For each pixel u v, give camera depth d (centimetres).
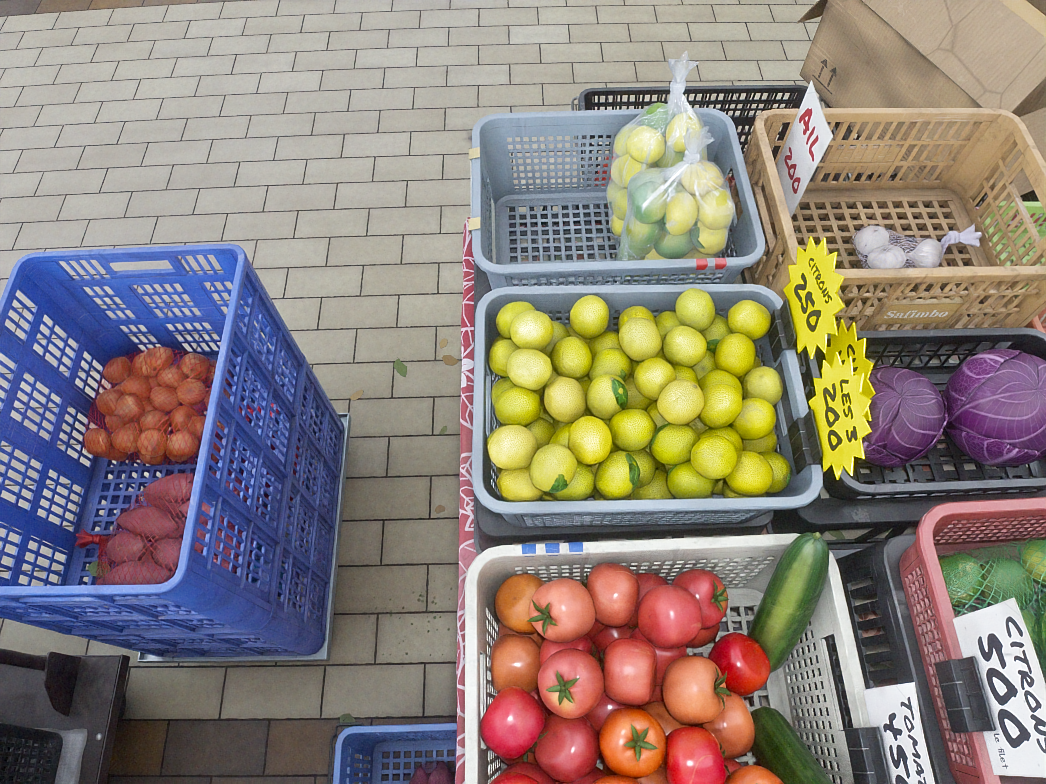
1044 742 46.1
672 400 73.4
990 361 82.9
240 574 112.7
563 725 63.7
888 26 132.8
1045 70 112.4
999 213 100.4
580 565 73.0
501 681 68.5
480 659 69.6
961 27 121.9
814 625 71.1
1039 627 57.5
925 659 62.9
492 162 104.2
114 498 143.8
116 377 136.7
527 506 72.1
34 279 120.8
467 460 100.6
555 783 64.5
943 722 60.1
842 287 101.9
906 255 101.9
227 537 121.9
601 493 74.0
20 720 143.9
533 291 84.7
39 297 122.0
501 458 70.8
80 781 138.6
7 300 114.0
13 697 146.1
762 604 72.0
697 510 72.2
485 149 101.1
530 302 86.0
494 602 77.4
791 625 69.9
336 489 172.8
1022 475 89.0
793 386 78.5
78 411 132.8
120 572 116.0
